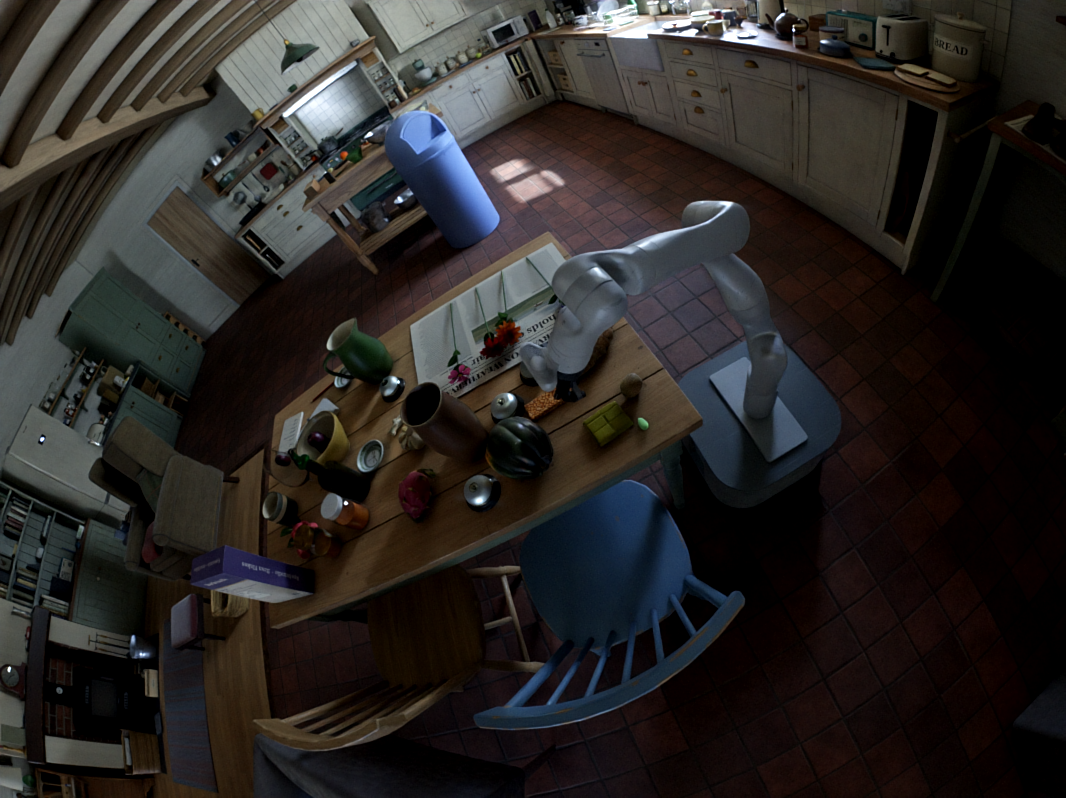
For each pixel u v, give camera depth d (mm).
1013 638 518
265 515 958
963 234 890
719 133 2034
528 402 885
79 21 460
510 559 1470
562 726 1051
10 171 641
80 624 1641
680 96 2112
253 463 2586
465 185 2460
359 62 3202
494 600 1401
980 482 830
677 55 1823
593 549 935
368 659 1436
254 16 1842
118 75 1087
